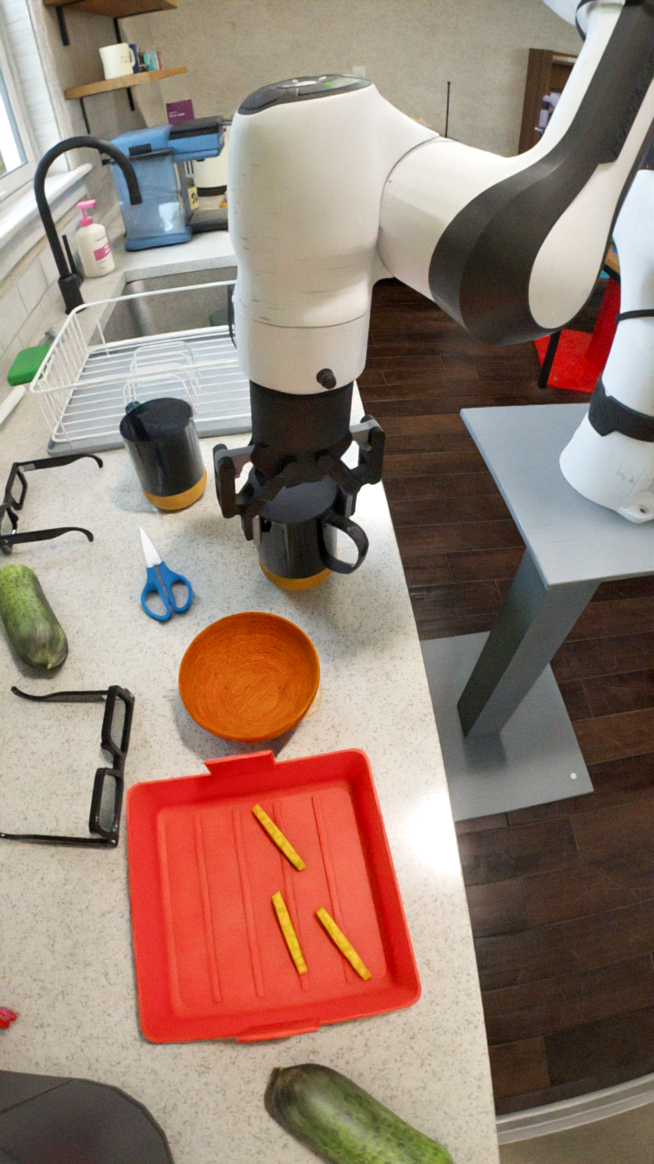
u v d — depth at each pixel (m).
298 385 0.318
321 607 0.536
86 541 0.616
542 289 0.223
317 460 0.404
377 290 2.959
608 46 0.160
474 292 0.235
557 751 1.292
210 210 1.334
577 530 0.611
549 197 0.197
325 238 0.244
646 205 0.402
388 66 2.157
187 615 0.542
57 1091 0.249
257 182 0.225
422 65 2.144
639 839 1.138
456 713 1.385
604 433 0.579
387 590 0.543
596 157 0.187
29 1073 0.289
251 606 0.543
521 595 0.911
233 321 0.375
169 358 0.855
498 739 1.330
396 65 2.151
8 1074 0.274
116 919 0.373
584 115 0.179
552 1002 0.948
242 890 0.379
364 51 2.091
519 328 0.247
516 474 0.674
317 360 0.305
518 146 2.482
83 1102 0.241
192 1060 0.308
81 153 1.196
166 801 0.414
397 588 0.543
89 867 0.398
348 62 2.143
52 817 0.425
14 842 0.411
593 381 2.273
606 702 1.369
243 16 1.917
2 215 0.908
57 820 0.423
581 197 0.199
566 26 1.867
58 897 0.383
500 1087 0.852
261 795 0.424
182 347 0.875
